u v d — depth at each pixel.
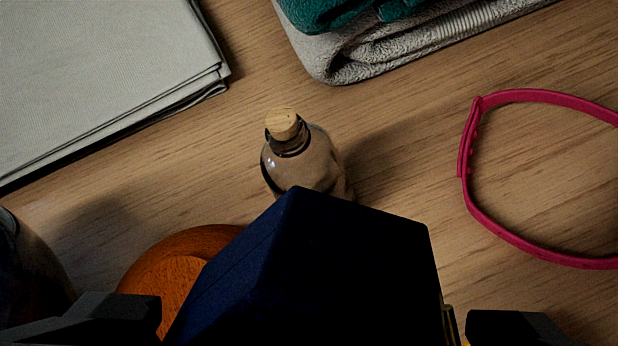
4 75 0.499
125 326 0.127
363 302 0.117
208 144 0.452
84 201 0.452
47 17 0.518
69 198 0.456
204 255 0.360
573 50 0.426
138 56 0.479
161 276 0.353
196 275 0.349
